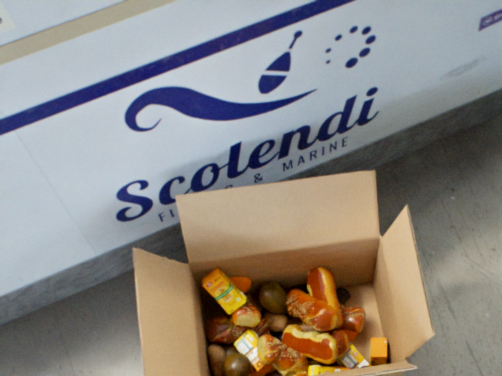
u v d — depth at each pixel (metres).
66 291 2.025
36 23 1.196
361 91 1.820
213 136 1.711
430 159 2.209
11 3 1.143
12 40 1.204
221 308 2.041
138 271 1.641
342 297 2.030
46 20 1.199
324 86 1.733
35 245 1.775
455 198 2.172
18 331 2.021
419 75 1.873
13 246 1.739
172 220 1.955
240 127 1.727
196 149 1.725
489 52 1.925
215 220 1.738
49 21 1.204
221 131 1.707
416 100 1.973
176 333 1.678
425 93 1.962
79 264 1.933
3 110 1.354
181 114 1.590
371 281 2.073
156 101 1.517
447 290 2.083
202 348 1.800
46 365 1.994
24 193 1.588
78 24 1.232
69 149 1.528
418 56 1.797
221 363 1.873
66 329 2.026
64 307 2.045
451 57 1.866
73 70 1.345
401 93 1.909
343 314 1.949
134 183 1.733
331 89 1.756
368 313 2.046
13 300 1.943
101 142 1.554
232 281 1.896
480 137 2.236
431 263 2.107
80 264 1.935
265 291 1.926
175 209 1.914
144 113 1.534
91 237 1.853
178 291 1.726
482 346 2.035
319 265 1.913
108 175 1.663
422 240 2.128
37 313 2.038
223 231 1.753
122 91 1.449
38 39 1.223
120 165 1.651
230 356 1.829
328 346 1.839
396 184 2.182
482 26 1.804
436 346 2.032
